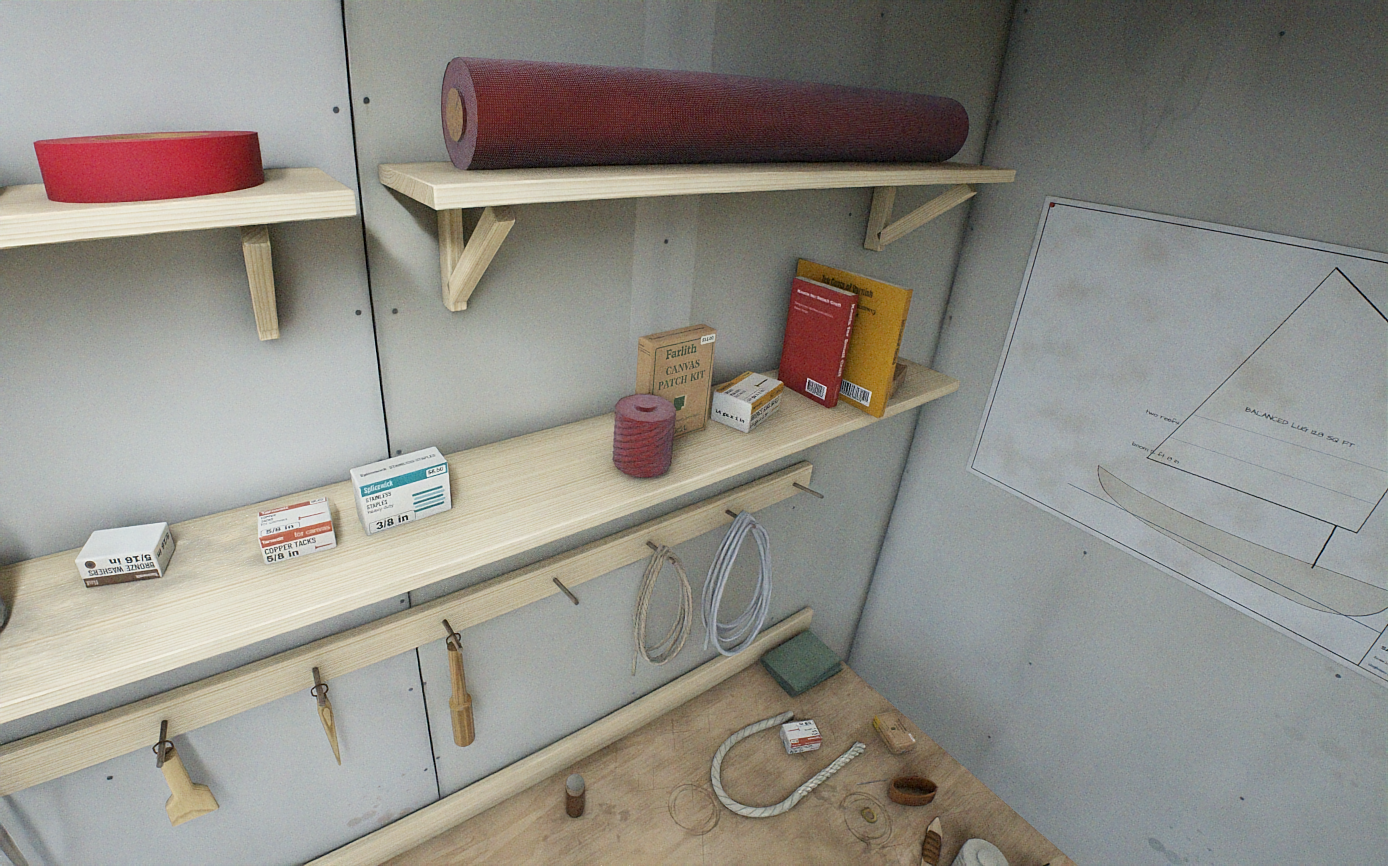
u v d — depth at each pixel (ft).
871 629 5.432
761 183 2.082
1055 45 3.398
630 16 2.305
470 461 2.528
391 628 2.668
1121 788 3.722
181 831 2.546
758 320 3.301
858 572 5.129
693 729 4.057
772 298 3.297
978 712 4.599
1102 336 3.475
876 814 3.513
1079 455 3.696
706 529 3.614
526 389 2.677
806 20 2.749
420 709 3.035
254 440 2.141
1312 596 2.777
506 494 2.324
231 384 2.035
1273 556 2.902
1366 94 2.346
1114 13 3.111
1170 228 3.087
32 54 1.470
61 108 1.543
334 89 1.883
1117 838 3.774
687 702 4.253
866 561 5.134
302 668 2.499
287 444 2.210
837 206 3.312
